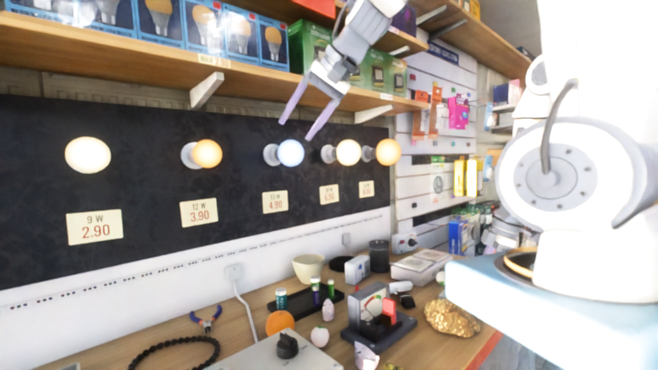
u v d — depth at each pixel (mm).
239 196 772
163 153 645
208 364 505
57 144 528
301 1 648
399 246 1068
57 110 526
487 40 1498
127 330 618
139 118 612
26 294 513
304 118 930
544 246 245
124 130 595
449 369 476
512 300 254
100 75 557
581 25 234
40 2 425
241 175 773
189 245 692
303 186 916
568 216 240
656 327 194
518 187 267
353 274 810
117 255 597
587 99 234
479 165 1508
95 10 465
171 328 637
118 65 509
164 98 659
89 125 557
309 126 921
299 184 905
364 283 831
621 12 215
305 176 919
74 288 557
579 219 234
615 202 217
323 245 991
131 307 621
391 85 1017
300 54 748
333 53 503
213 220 727
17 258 501
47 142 519
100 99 579
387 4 441
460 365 484
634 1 210
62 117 531
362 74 903
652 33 202
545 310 228
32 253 513
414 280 799
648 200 229
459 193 1563
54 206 529
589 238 224
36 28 377
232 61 555
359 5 460
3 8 488
